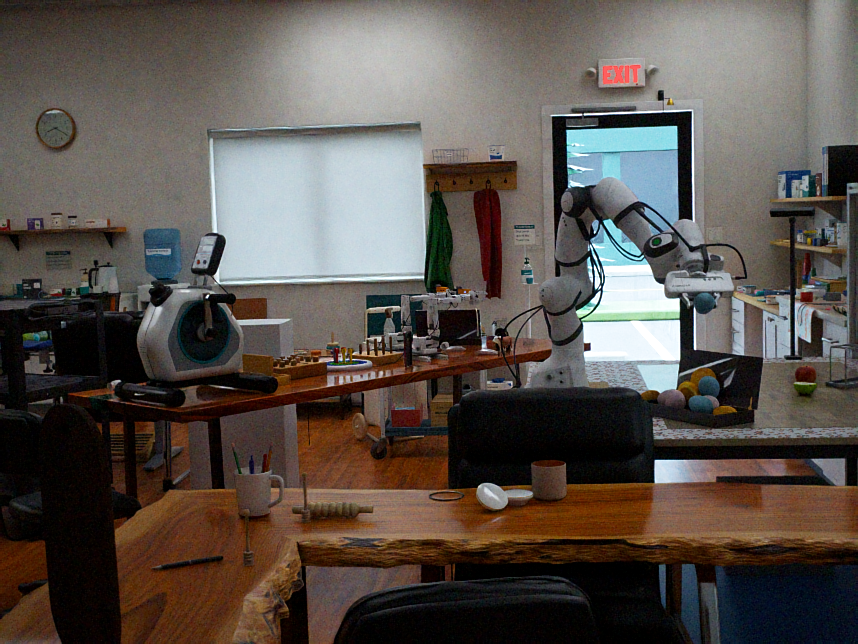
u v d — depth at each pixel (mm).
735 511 2572
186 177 8865
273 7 8687
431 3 8587
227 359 4567
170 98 8818
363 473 6601
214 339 4519
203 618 1992
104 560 1697
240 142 8891
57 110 8882
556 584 1693
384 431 6941
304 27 8682
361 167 8830
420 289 8795
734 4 8405
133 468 4865
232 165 8913
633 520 2525
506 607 1626
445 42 8605
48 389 5506
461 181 8671
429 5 8589
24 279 8497
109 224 8853
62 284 9014
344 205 8869
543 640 1656
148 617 2006
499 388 8562
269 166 8889
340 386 4733
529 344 5928
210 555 2364
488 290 8691
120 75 8834
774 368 4473
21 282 9054
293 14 8680
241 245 8966
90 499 1714
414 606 1620
